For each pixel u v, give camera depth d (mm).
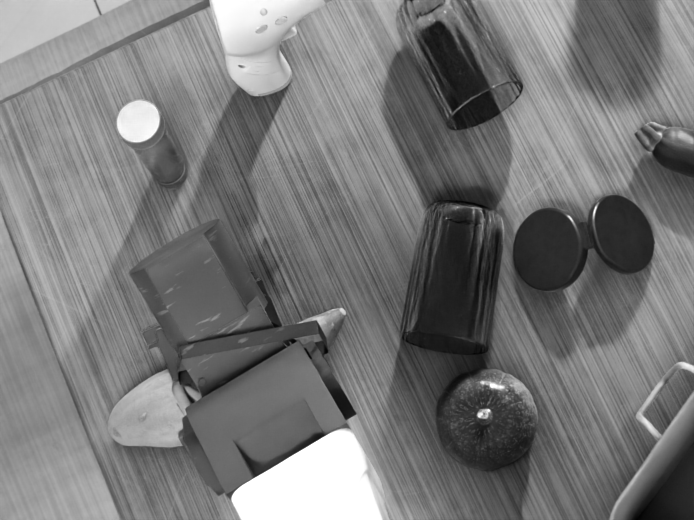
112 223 1050
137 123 942
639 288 1004
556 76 1051
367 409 997
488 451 937
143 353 1022
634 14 1059
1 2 1956
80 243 1048
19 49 1934
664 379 890
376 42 1070
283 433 635
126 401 976
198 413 647
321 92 1063
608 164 1030
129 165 1061
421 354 1004
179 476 996
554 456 978
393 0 1078
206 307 685
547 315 1004
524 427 941
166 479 996
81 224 1052
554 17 1064
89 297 1036
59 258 1046
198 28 1086
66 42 1925
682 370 986
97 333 1028
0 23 1947
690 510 956
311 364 643
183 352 680
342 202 1039
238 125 1062
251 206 1044
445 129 1047
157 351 1021
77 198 1057
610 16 1060
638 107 1039
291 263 1030
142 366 1019
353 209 1037
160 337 803
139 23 1922
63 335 1030
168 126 1066
